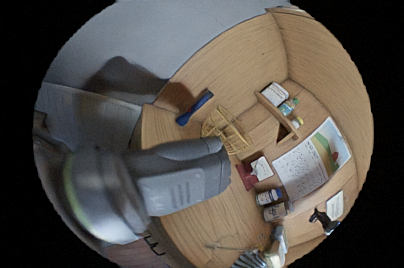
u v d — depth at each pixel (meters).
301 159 0.276
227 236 0.119
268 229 0.195
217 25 0.122
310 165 0.234
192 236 0.093
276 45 0.170
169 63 0.209
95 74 0.113
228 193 0.253
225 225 0.150
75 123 0.163
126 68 0.163
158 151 0.052
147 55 0.160
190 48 0.185
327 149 0.180
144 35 0.101
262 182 0.383
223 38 0.157
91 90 0.141
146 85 0.242
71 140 0.185
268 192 0.308
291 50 0.155
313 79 0.176
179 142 0.062
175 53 0.187
